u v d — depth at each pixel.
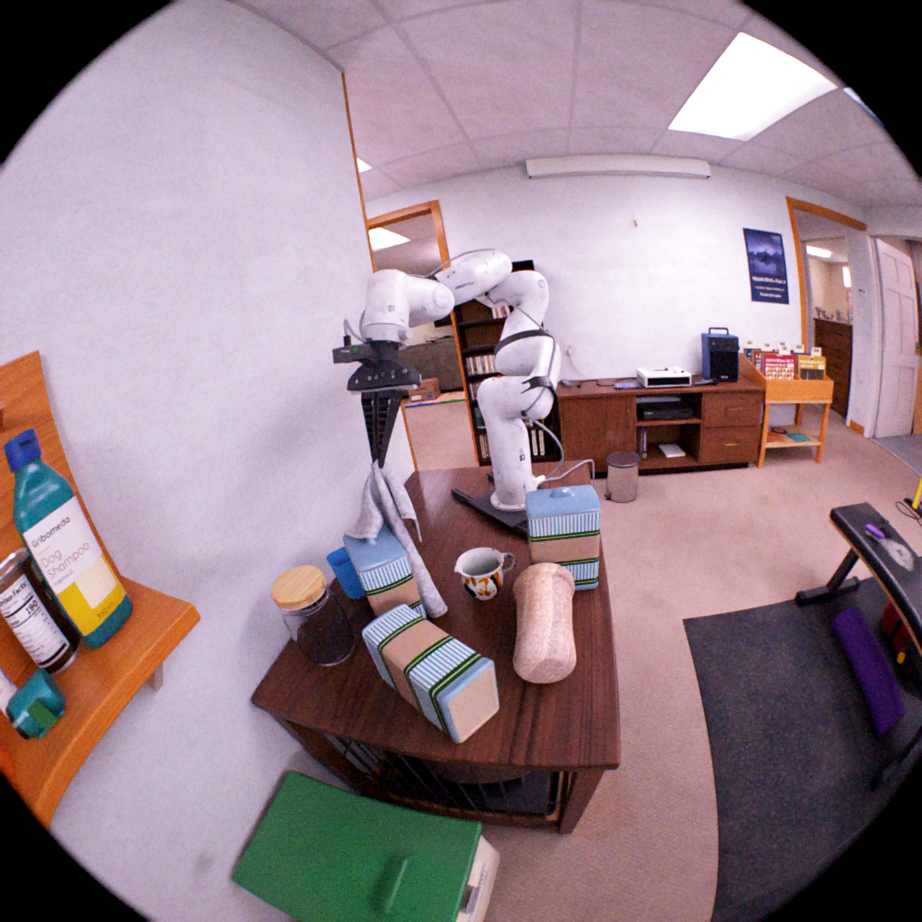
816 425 2.469
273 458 0.662
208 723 0.397
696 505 1.905
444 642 0.435
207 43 0.213
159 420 0.409
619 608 1.385
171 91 0.232
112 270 0.291
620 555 1.695
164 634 0.222
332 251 0.848
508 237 2.278
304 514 0.745
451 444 3.614
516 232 2.249
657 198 1.862
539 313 0.843
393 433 1.205
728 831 0.413
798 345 1.837
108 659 0.184
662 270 2.102
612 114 1.180
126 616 0.233
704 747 0.713
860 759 0.290
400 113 1.148
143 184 0.288
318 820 0.395
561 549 0.602
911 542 0.847
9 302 0.139
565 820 0.524
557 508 0.579
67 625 0.182
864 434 2.003
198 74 0.260
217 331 0.512
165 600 0.265
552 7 0.415
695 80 0.661
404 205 2.306
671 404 2.242
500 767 0.367
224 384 0.538
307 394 0.774
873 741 0.299
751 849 0.308
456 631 0.605
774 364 1.824
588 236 2.140
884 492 1.298
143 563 0.364
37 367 0.199
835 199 1.196
